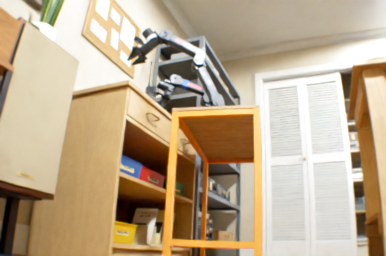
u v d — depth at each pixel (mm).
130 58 1766
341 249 2897
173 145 1487
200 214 2472
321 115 3797
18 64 1065
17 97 1054
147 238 1723
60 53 1268
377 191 1578
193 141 1873
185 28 3558
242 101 3791
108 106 1485
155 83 2731
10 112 1022
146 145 1811
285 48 3785
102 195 1333
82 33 1940
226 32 3647
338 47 3535
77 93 1580
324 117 3776
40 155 1133
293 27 3474
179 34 3427
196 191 2263
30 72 1115
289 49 3765
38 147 1127
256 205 1319
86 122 1508
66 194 1413
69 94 1304
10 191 1044
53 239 1361
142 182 1525
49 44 1211
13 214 1142
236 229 3323
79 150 1468
